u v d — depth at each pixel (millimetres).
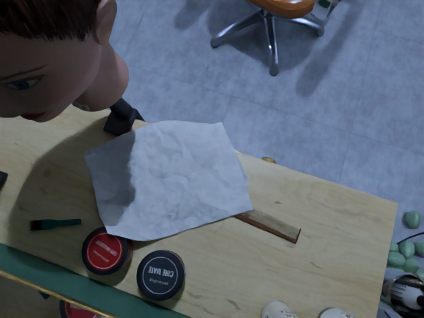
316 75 1504
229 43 1561
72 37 272
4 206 551
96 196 546
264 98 1479
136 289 510
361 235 524
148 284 472
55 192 556
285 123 1444
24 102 298
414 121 1432
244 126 1445
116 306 434
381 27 1566
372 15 1586
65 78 293
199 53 1550
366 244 520
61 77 289
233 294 505
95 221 541
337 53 1533
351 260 514
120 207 542
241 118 1455
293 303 499
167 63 1540
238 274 513
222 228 533
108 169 562
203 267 517
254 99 1479
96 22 286
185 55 1549
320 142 1416
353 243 521
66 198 552
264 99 1478
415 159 1385
